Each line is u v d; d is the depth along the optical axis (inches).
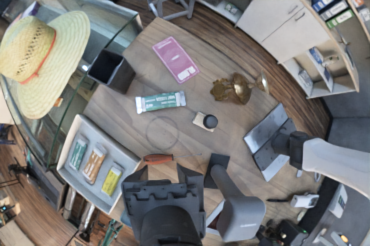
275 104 14.52
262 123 13.75
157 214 4.03
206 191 13.32
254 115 14.05
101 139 11.65
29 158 32.12
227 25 53.15
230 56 53.13
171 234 2.94
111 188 11.15
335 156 4.86
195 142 13.13
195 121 12.32
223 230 6.21
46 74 7.64
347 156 3.96
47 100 8.43
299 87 59.51
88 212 37.68
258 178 14.23
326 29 21.93
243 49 54.13
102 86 11.77
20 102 7.45
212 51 13.37
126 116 12.19
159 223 3.47
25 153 36.77
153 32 12.45
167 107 12.31
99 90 11.72
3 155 29.65
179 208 4.67
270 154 13.52
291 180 15.18
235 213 6.02
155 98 11.96
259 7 34.61
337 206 11.78
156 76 12.58
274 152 13.55
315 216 13.72
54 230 37.84
